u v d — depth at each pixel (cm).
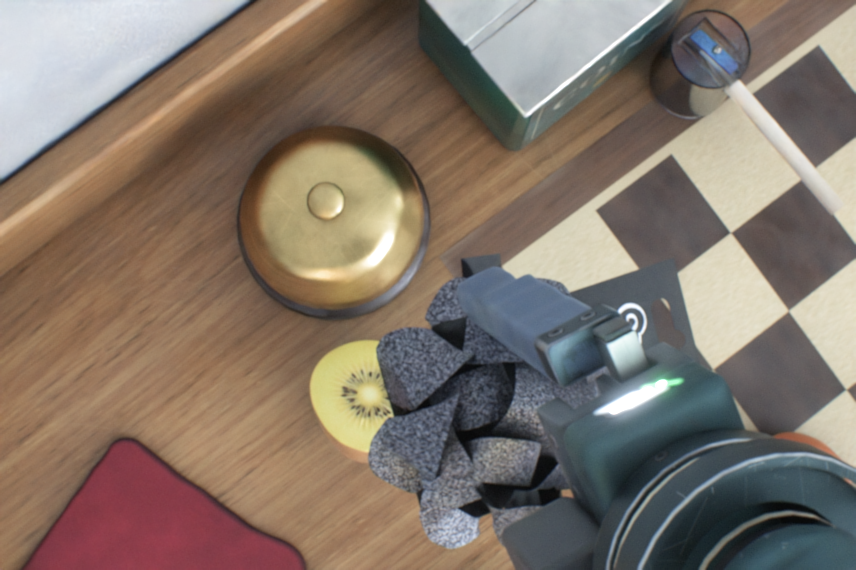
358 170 63.8
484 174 68.8
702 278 68.3
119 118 62.9
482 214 68.6
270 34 63.5
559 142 69.0
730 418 35.8
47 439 67.2
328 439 67.3
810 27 69.8
